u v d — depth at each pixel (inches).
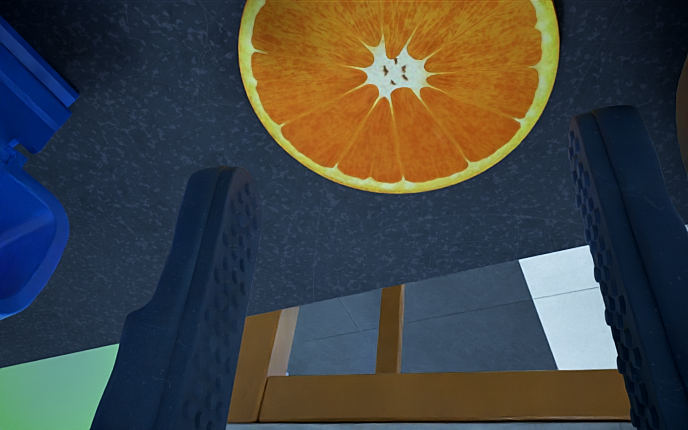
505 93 5.70
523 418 11.00
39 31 6.01
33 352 10.39
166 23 5.80
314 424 11.65
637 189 3.68
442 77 5.64
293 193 7.18
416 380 11.98
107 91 6.43
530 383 11.44
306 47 5.58
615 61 5.61
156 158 7.02
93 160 7.14
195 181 4.78
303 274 8.20
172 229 7.84
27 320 9.70
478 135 6.06
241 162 6.93
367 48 5.51
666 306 3.15
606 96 5.87
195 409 3.66
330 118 6.10
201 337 3.91
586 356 68.80
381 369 31.55
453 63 5.54
